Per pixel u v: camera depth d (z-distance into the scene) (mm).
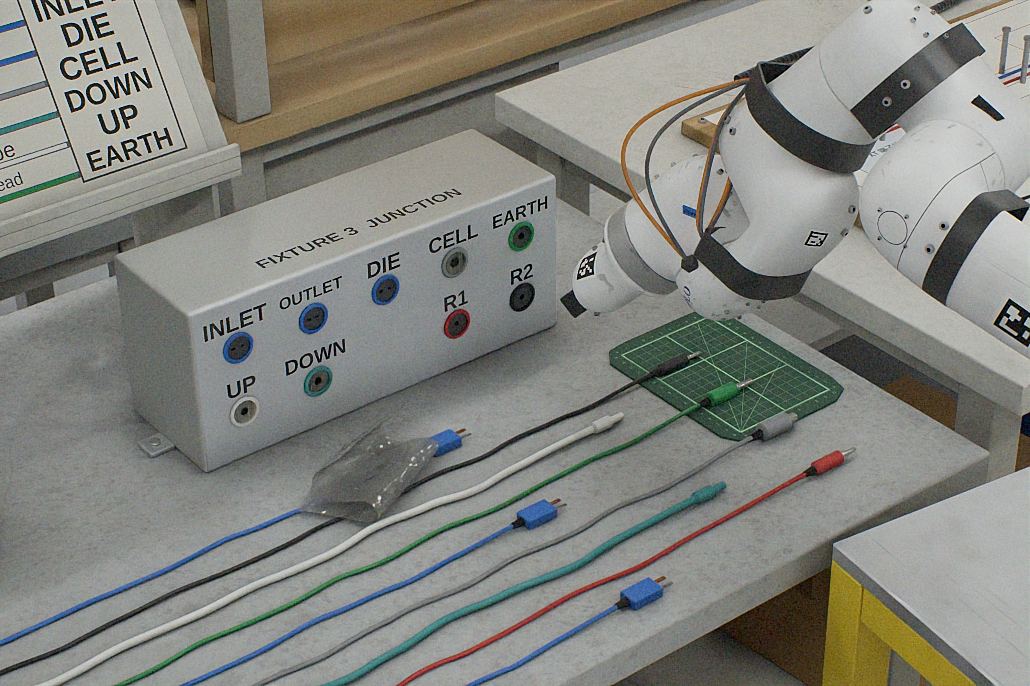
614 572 1595
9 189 1692
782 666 2400
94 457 1732
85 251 2074
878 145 2035
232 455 1717
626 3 2385
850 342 3357
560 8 2361
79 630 1548
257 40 2101
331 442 1745
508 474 1698
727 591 1575
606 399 1786
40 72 1712
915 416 1763
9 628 1551
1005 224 1348
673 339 1866
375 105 2222
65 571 1607
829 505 1662
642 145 2077
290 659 1517
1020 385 1711
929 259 1372
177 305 1643
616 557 1611
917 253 1376
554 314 1883
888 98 1448
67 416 1783
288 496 1683
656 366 1830
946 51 1441
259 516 1661
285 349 1705
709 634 2457
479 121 2424
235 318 1659
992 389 1738
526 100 2165
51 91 1716
